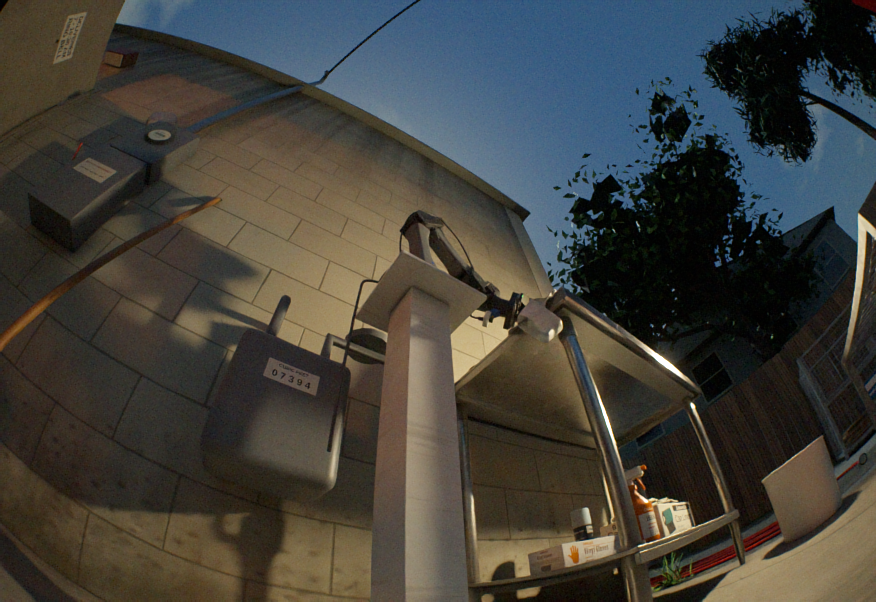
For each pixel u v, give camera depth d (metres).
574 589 0.910
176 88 1.531
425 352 0.632
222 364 0.819
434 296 0.773
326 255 1.401
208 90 1.760
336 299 1.269
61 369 0.448
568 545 0.619
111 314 0.643
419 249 0.939
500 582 0.594
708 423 3.461
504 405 1.185
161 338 0.729
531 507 1.112
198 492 0.562
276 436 0.560
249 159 1.517
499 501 1.059
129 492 0.439
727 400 3.333
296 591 0.536
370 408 1.040
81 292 0.589
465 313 0.812
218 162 1.346
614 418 1.339
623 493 0.507
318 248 1.399
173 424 0.622
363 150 2.480
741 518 2.379
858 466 0.578
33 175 0.519
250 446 0.515
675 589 0.842
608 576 1.026
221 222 1.138
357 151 2.397
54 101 0.639
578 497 1.284
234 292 0.994
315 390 0.681
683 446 3.649
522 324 0.845
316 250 1.383
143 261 0.808
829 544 0.209
